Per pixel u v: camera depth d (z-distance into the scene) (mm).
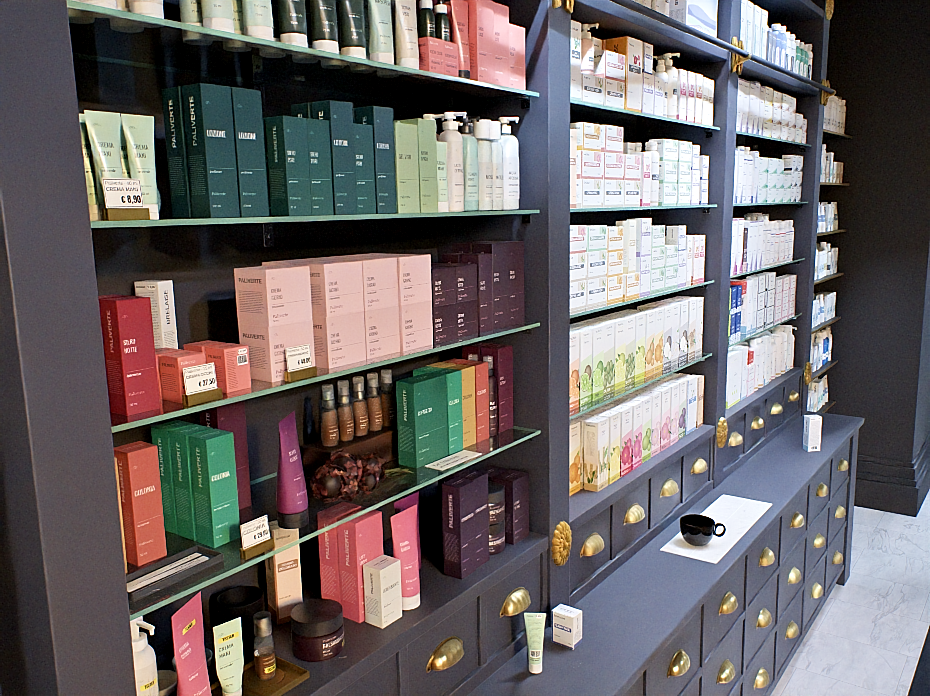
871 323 4589
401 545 1542
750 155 3035
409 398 1590
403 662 1497
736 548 2360
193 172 1136
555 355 1845
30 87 870
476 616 1695
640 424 2373
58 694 956
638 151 2360
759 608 2645
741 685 2540
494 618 1754
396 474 1531
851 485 3713
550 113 1735
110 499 985
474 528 1709
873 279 4549
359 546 1499
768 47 3005
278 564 1500
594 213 2608
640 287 2319
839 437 3439
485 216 1866
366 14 1400
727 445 2969
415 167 1472
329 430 1536
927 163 4315
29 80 868
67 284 919
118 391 1057
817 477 3181
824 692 2969
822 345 4459
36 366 899
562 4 1736
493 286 1710
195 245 1412
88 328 944
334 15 1273
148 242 1339
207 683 1225
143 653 1142
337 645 1406
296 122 1235
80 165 920
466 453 1694
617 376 2247
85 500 959
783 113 3258
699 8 2443
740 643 2498
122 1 1044
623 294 2238
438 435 1654
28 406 896
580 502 2110
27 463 912
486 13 1584
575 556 2045
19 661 1004
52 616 940
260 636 1319
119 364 1046
